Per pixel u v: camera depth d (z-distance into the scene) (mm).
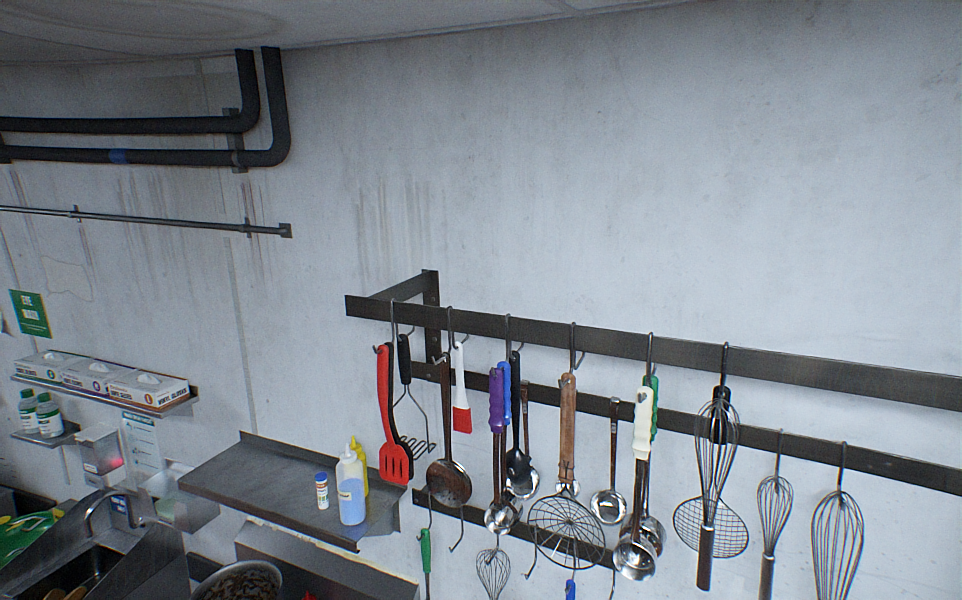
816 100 1028
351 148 1503
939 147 980
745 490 1270
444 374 1171
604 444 1396
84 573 2462
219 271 1867
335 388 1771
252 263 1789
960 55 949
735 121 1090
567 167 1255
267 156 1531
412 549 1802
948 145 976
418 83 1365
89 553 2469
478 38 1270
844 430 1150
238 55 1483
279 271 1745
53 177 2123
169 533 2334
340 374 1746
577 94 1205
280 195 1660
